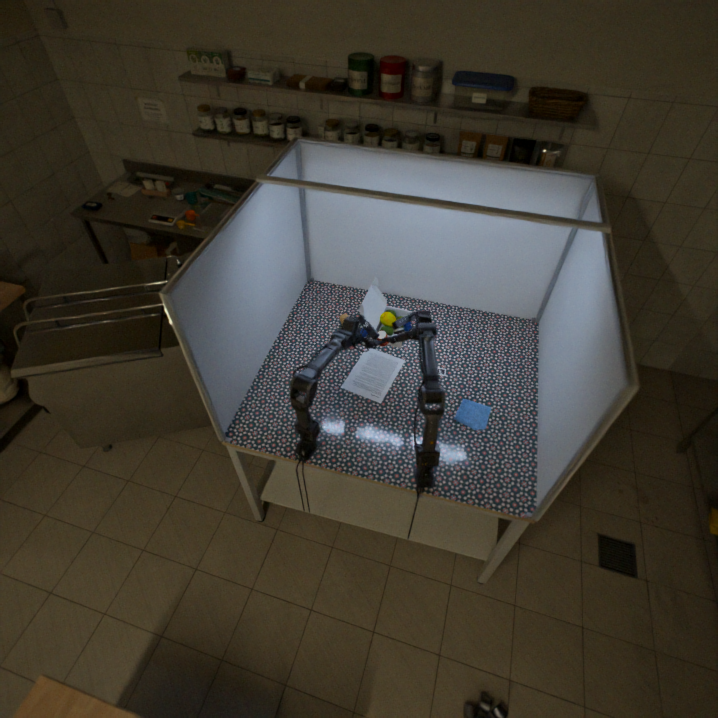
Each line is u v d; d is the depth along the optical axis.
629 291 3.063
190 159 3.355
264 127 2.855
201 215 3.014
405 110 2.668
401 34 2.402
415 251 2.390
